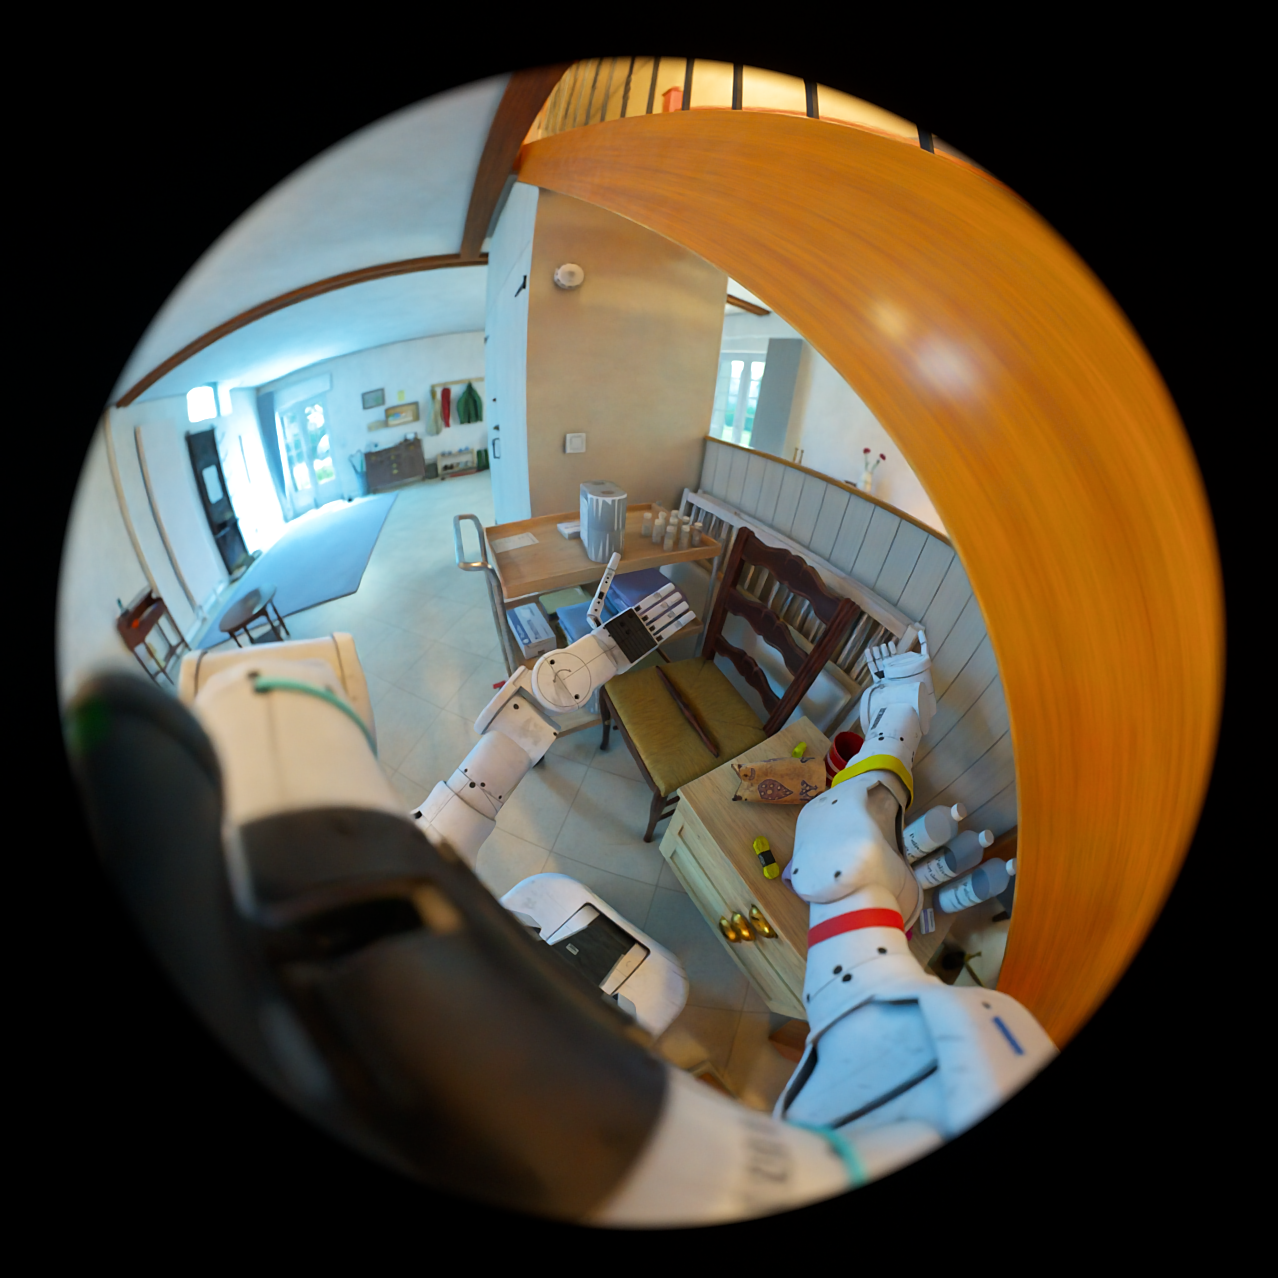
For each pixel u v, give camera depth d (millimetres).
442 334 3677
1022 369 72
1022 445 98
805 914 490
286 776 59
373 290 1351
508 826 1132
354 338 2396
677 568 1631
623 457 1379
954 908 387
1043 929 80
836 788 321
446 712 1500
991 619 155
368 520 3538
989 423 112
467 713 1514
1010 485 117
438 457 4901
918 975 93
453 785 355
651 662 1536
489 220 863
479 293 2253
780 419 3154
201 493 1531
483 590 2327
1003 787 626
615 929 637
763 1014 633
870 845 201
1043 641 120
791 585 876
